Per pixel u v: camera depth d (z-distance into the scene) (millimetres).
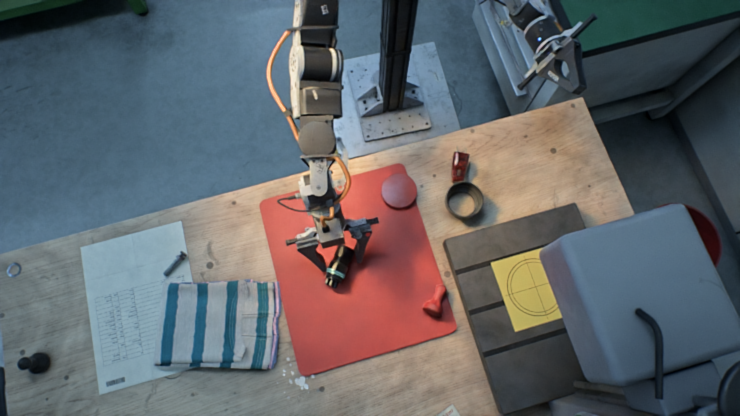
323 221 862
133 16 2183
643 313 598
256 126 2043
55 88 2091
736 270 1881
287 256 1064
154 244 1076
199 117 2054
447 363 1011
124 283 1054
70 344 1022
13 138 2031
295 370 1008
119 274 1059
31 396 996
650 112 2017
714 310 610
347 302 1038
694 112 1907
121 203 1957
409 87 1535
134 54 2133
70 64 2121
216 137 2030
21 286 1054
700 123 1893
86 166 1998
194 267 1064
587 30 1215
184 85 2093
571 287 641
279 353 1017
